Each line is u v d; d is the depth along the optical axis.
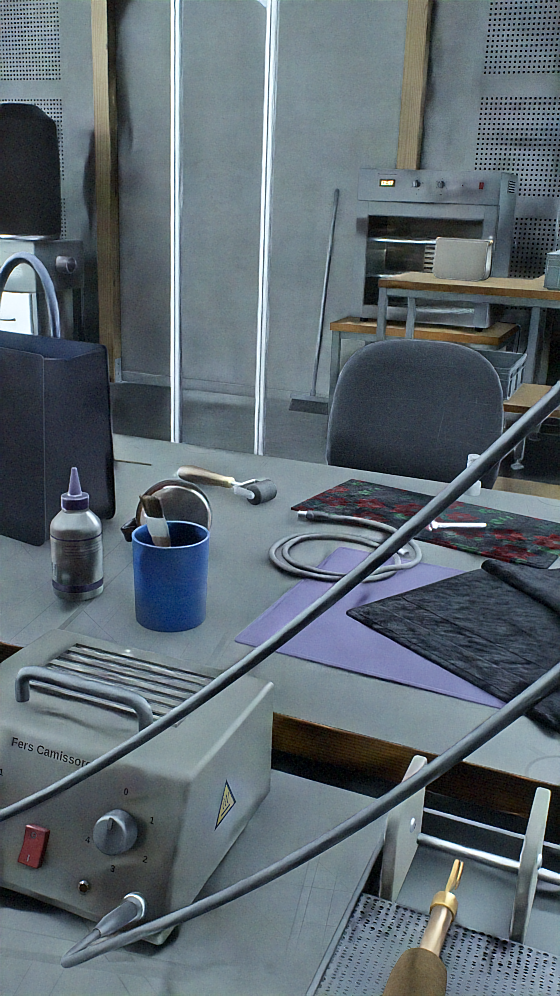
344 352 5.475
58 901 0.586
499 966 0.527
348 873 0.638
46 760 0.596
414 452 2.047
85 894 0.577
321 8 4.984
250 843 0.664
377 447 2.063
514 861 0.621
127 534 1.202
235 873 0.634
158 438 4.726
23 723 0.610
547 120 4.703
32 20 5.672
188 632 0.982
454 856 0.647
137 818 0.570
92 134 5.726
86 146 5.765
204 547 0.970
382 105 5.000
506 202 4.419
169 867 0.560
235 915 0.597
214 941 0.576
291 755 0.853
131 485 1.468
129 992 0.537
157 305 5.880
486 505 1.438
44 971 0.549
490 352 3.589
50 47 5.674
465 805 0.795
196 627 0.994
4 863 0.602
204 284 5.710
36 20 5.661
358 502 1.415
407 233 4.900
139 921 0.564
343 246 5.300
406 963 0.487
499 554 1.225
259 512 1.365
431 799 0.807
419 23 4.725
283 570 1.152
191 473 1.473
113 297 5.894
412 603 1.060
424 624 1.008
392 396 2.050
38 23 5.661
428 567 1.178
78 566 1.028
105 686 0.605
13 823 0.601
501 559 1.213
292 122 5.217
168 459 1.621
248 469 1.580
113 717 0.621
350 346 5.450
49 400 1.155
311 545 1.243
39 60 5.728
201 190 5.546
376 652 0.950
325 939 0.581
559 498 3.469
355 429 2.063
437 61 4.830
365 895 0.574
